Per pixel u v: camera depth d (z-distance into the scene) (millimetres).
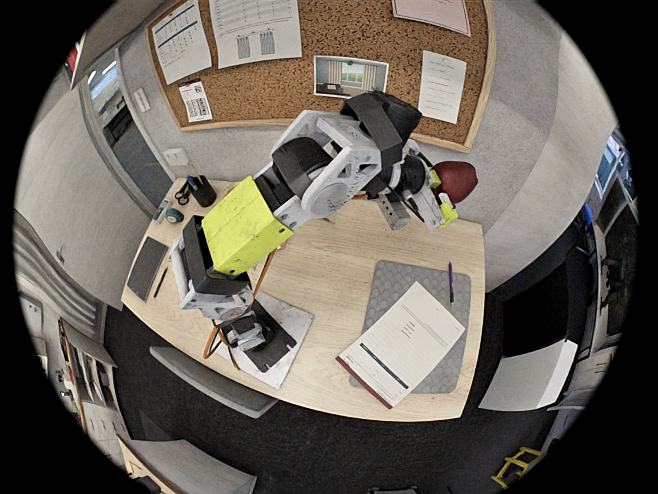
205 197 752
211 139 654
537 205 501
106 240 1126
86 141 619
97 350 833
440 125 422
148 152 2489
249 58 366
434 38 246
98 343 987
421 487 382
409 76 347
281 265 656
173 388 1015
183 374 400
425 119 424
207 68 396
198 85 445
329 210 211
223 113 535
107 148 945
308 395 469
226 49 345
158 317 584
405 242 661
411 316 544
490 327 1101
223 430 882
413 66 323
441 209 263
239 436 869
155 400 914
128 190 1334
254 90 457
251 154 687
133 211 1410
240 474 544
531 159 372
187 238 215
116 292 1252
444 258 623
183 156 727
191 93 470
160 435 661
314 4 237
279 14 263
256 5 234
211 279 188
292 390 478
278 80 425
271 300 597
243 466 693
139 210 1481
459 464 467
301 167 187
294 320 566
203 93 472
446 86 333
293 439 881
